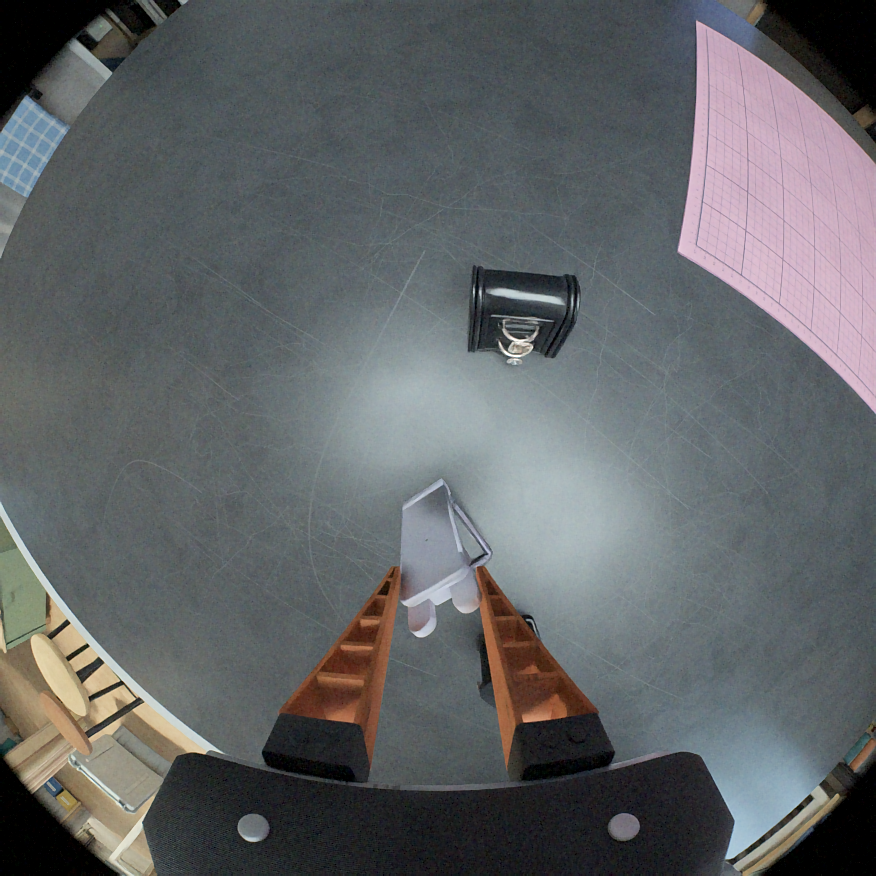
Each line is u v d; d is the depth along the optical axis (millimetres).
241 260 238
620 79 209
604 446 232
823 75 232
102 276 247
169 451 250
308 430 242
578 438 232
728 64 190
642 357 227
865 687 222
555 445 234
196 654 262
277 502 247
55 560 273
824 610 225
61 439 260
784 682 232
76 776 1554
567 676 79
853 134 176
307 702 74
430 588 139
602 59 208
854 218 193
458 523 240
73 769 1536
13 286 260
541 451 234
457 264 230
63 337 254
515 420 234
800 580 226
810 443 219
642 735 243
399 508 242
